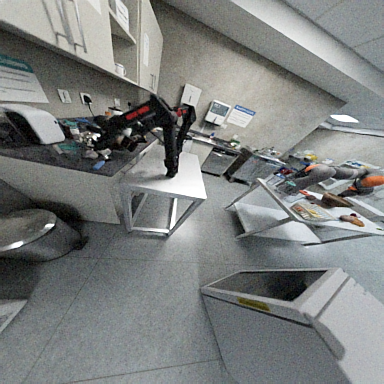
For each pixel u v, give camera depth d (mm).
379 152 2949
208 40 1499
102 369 562
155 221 1323
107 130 531
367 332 375
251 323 517
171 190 580
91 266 853
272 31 1182
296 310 374
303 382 357
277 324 423
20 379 495
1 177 622
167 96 1979
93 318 673
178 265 1026
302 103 2023
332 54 1268
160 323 730
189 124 781
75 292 732
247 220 1489
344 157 3527
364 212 1734
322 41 1200
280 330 414
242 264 1209
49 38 412
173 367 621
